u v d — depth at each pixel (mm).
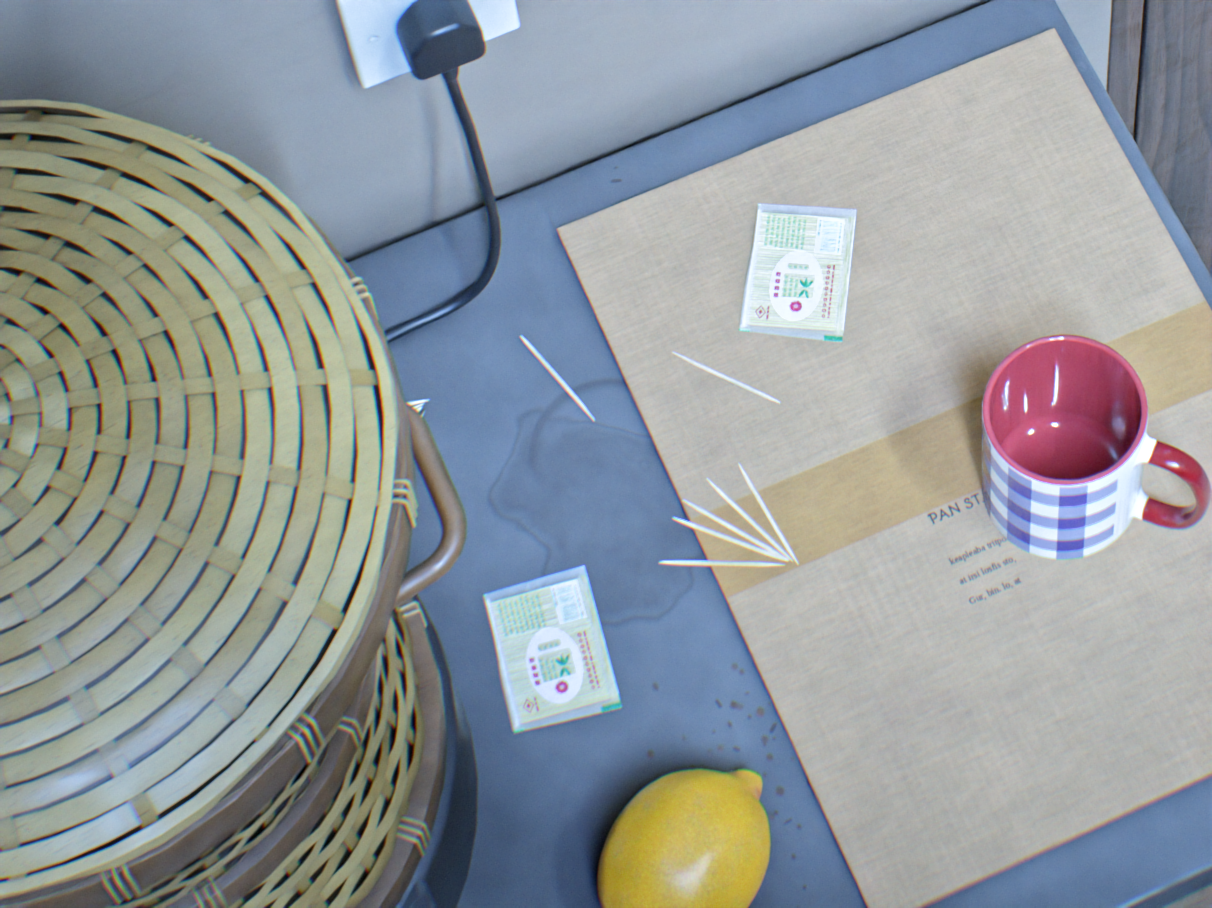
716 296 1888
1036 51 1965
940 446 1843
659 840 1666
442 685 1674
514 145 1906
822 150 1934
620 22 1853
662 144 1941
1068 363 1791
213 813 1318
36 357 1357
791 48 1954
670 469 1837
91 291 1381
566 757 1762
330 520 1359
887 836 1735
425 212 1921
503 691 1780
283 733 1330
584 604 1803
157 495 1338
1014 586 1802
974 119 1943
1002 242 1904
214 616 1328
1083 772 1751
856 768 1753
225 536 1342
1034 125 1941
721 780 1695
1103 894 1724
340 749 1508
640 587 1808
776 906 1722
